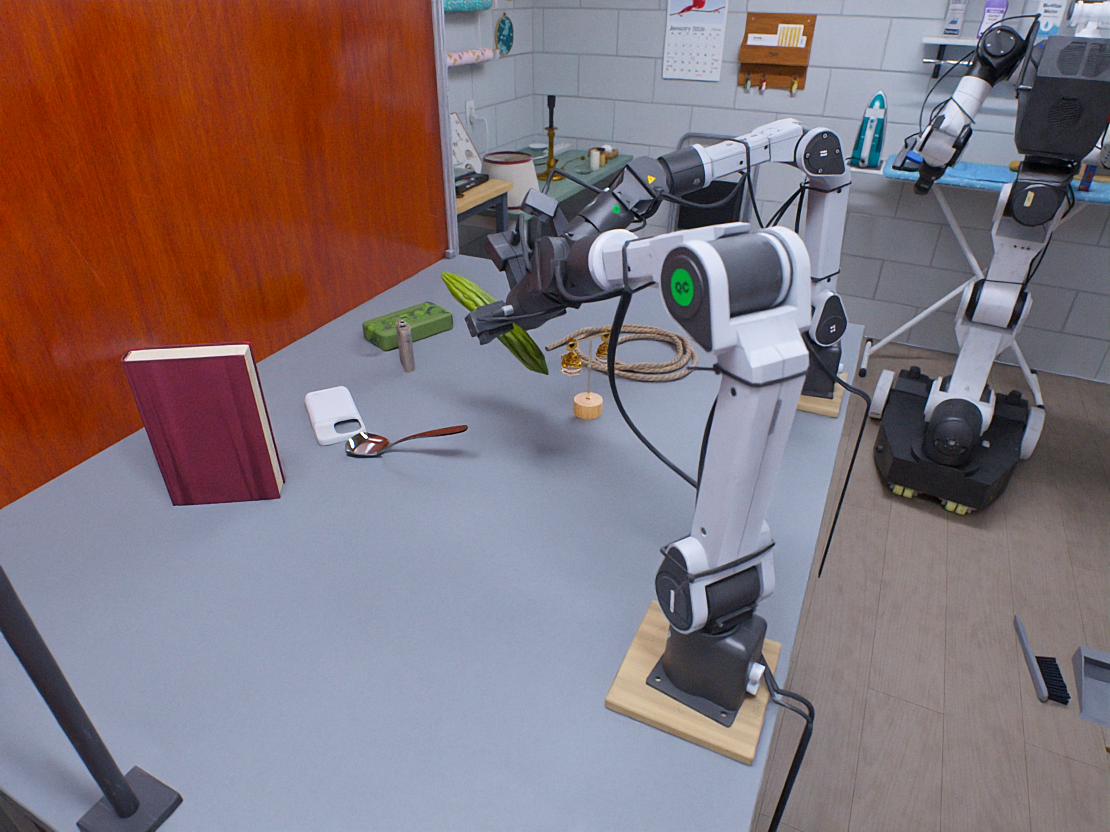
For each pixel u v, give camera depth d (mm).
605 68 3447
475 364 1288
